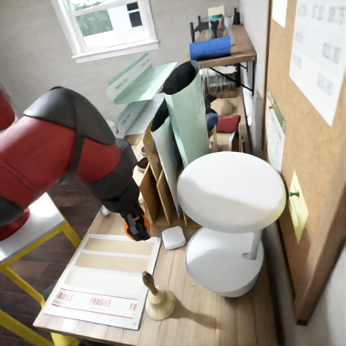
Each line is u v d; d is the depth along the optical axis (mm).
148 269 675
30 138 251
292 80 318
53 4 2303
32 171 248
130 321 570
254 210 340
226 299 574
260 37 695
